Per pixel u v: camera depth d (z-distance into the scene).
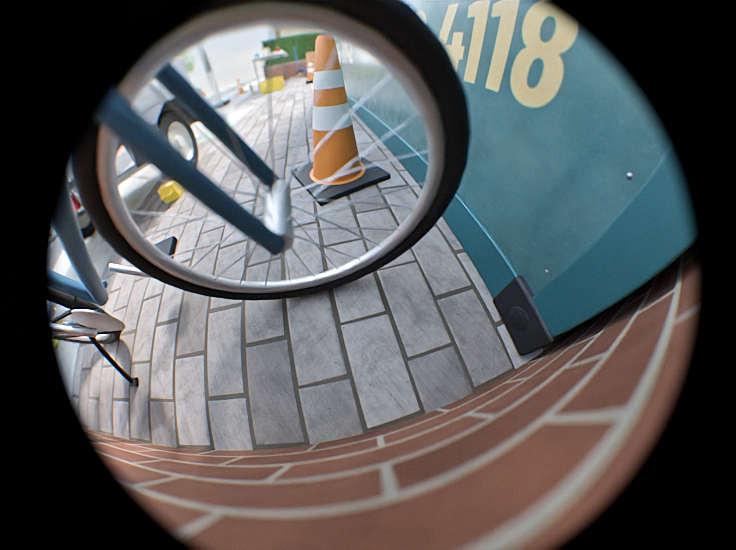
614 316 0.192
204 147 1.047
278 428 0.285
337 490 0.093
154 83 0.407
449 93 0.123
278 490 0.096
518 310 0.340
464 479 0.070
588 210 0.177
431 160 0.205
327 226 0.538
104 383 0.241
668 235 0.074
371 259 0.371
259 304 0.413
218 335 0.369
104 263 0.477
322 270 0.464
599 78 0.081
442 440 0.144
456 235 0.515
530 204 0.275
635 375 0.052
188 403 0.282
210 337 0.365
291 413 0.302
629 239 0.124
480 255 0.438
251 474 0.129
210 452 0.218
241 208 0.141
